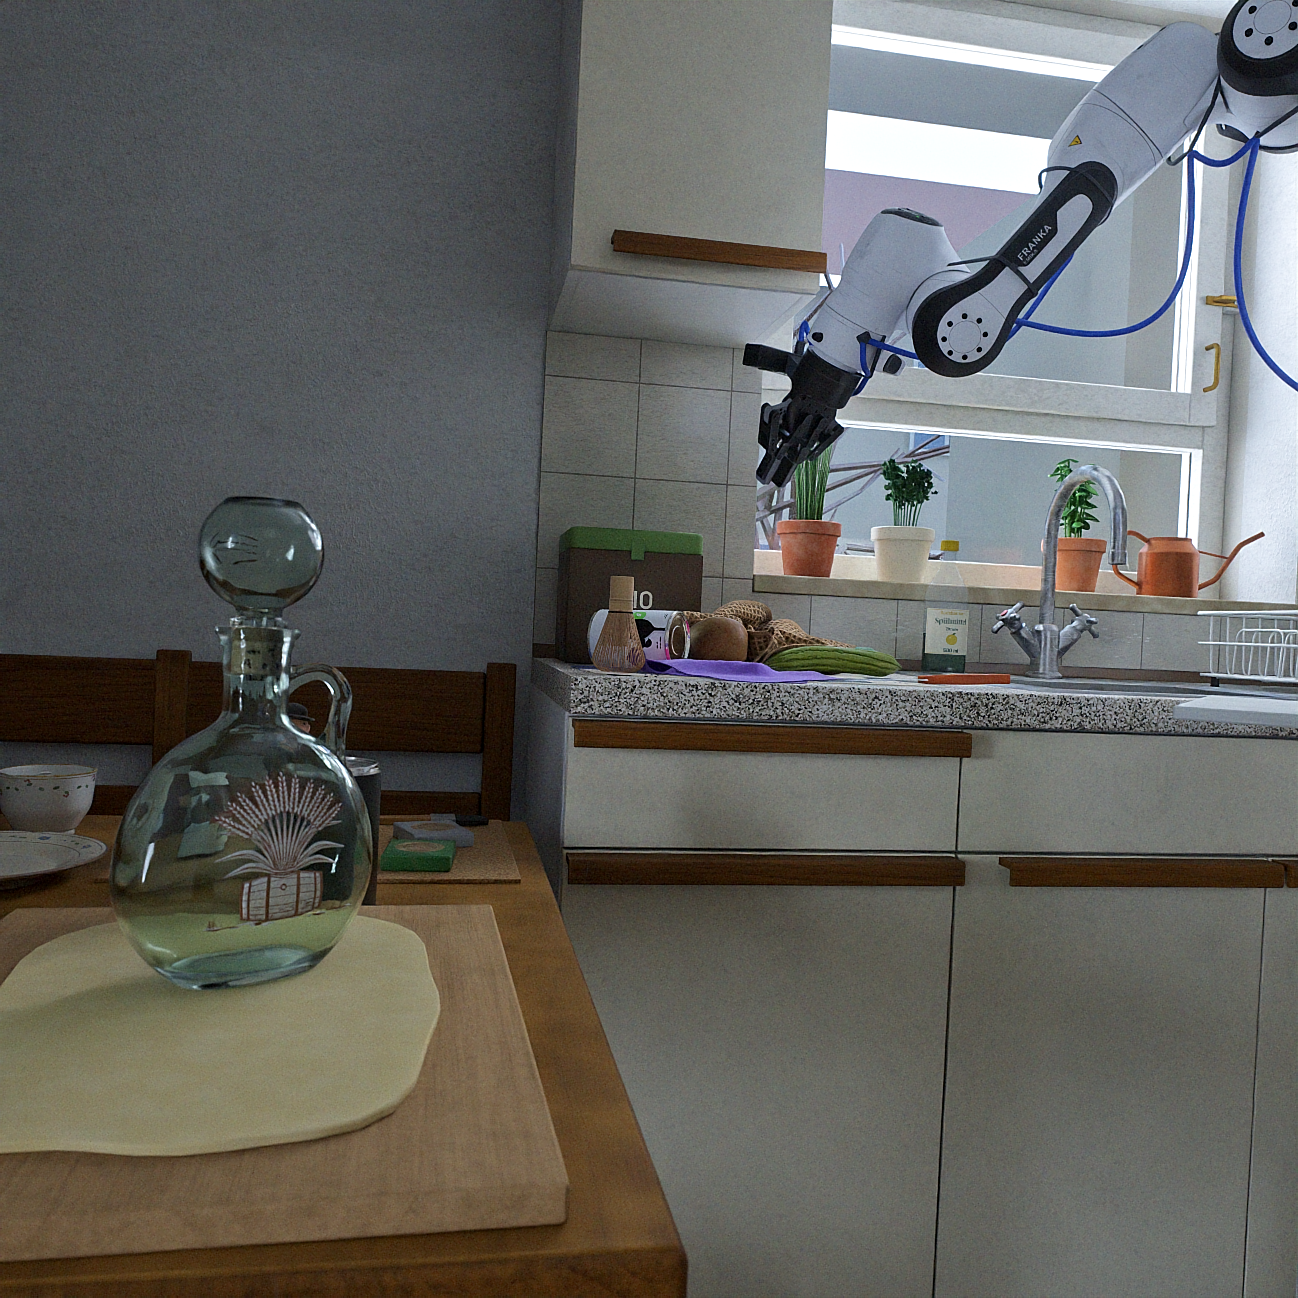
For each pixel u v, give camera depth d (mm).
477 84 1732
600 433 1773
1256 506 2116
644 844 1217
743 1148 1245
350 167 1702
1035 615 1913
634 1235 416
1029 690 1354
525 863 1048
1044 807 1300
